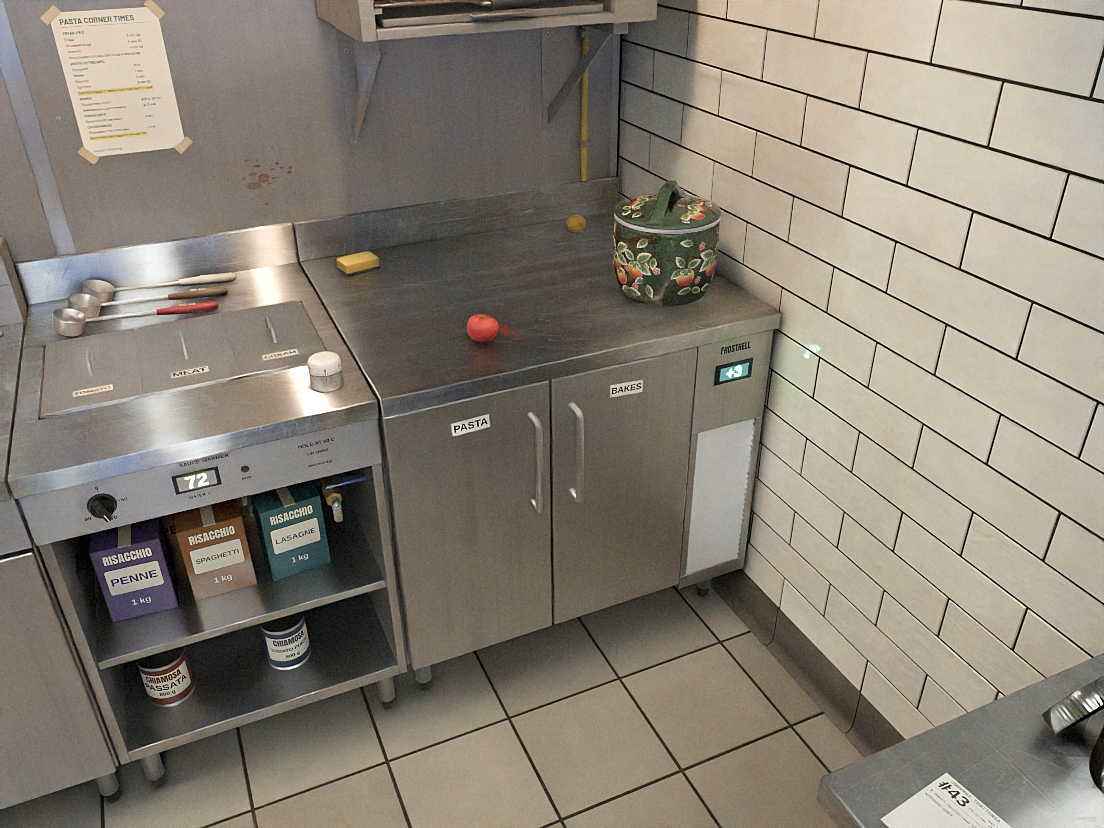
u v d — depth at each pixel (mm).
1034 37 1330
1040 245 1397
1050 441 1460
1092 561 1434
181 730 1939
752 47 1926
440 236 2439
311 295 2128
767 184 1986
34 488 1510
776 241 1996
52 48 1904
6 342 1930
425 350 1875
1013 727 1037
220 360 1832
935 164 1548
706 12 2049
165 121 2054
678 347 1941
